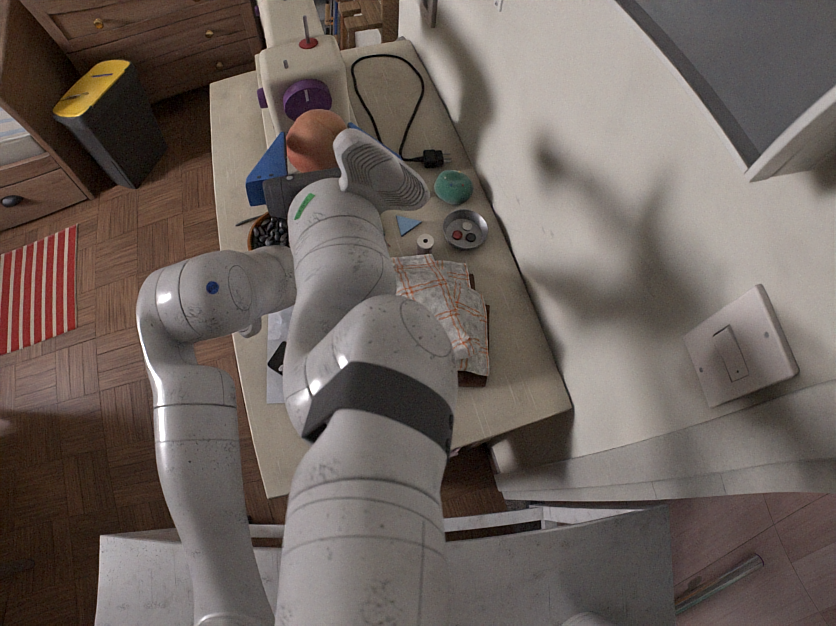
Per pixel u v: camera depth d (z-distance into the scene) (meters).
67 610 1.137
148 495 1.299
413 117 0.917
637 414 0.538
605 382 0.606
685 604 1.189
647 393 0.507
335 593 0.138
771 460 0.305
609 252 0.520
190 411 0.314
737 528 1.330
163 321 0.344
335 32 1.475
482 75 0.711
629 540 0.613
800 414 0.270
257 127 0.900
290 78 0.604
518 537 0.615
